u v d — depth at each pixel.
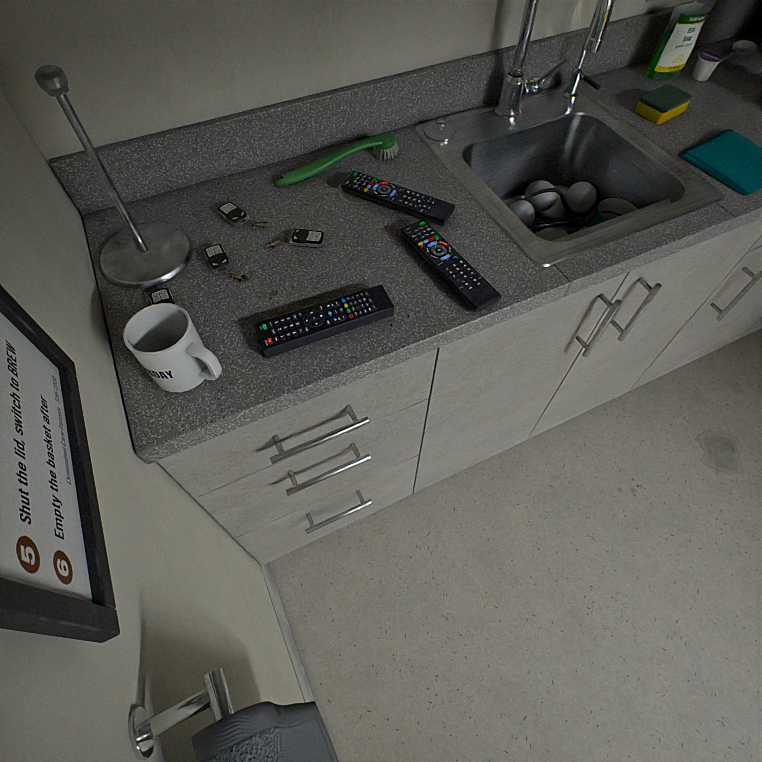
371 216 0.849
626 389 1.551
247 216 0.835
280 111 0.860
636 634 1.298
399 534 1.438
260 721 0.369
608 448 1.588
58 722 0.278
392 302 0.743
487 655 1.271
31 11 0.634
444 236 0.822
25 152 0.673
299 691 1.121
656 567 1.389
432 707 1.210
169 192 0.884
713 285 1.142
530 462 1.561
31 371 0.374
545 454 1.576
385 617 1.319
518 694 1.225
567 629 1.304
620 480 1.529
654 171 0.944
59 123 0.744
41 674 0.280
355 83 0.899
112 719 0.332
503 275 0.773
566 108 1.032
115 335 0.708
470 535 1.437
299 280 0.767
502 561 1.398
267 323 0.693
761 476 1.537
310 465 0.924
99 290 0.756
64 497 0.346
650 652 1.275
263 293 0.752
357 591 1.354
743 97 1.061
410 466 1.194
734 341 1.823
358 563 1.394
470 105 1.027
